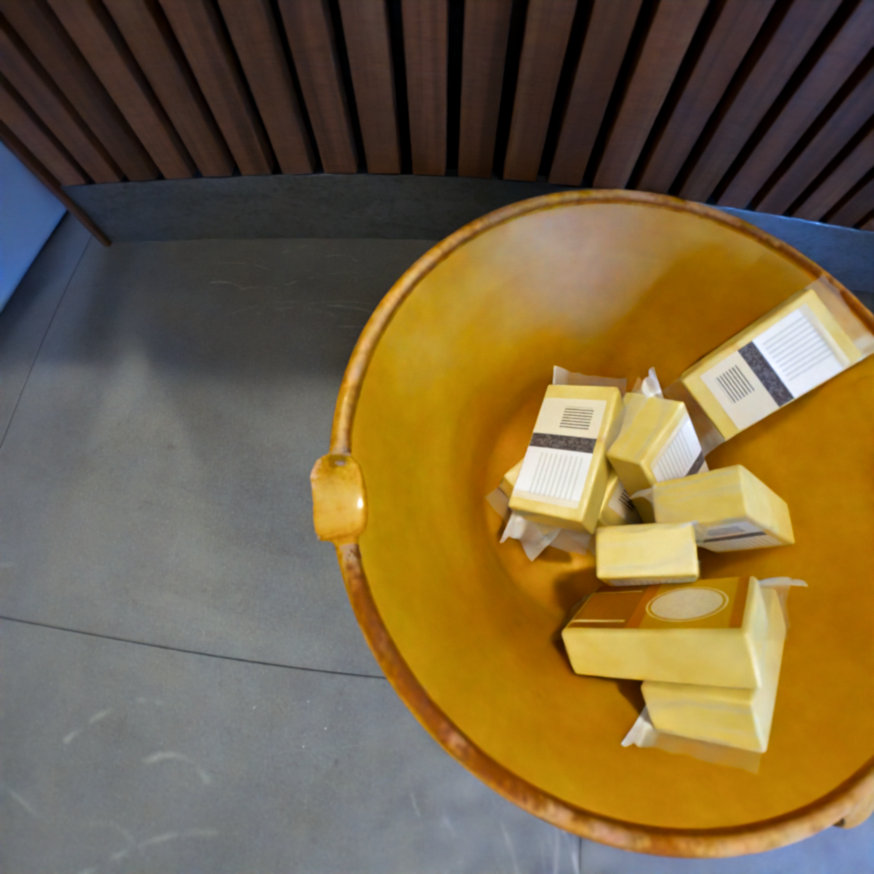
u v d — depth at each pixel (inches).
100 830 11.57
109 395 16.76
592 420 12.01
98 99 12.31
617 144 13.56
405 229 18.79
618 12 9.73
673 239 11.70
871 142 11.91
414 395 10.82
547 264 12.10
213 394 16.79
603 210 11.33
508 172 15.20
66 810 11.71
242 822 11.87
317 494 8.78
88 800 11.85
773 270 11.06
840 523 10.34
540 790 6.69
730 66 10.59
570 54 11.51
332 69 11.71
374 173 15.60
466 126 13.48
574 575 14.22
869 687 7.81
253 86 12.19
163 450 15.99
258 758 12.54
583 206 11.21
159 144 14.12
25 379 17.01
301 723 12.96
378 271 18.79
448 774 12.51
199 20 10.25
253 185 16.41
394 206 17.48
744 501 8.65
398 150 14.60
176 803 11.97
